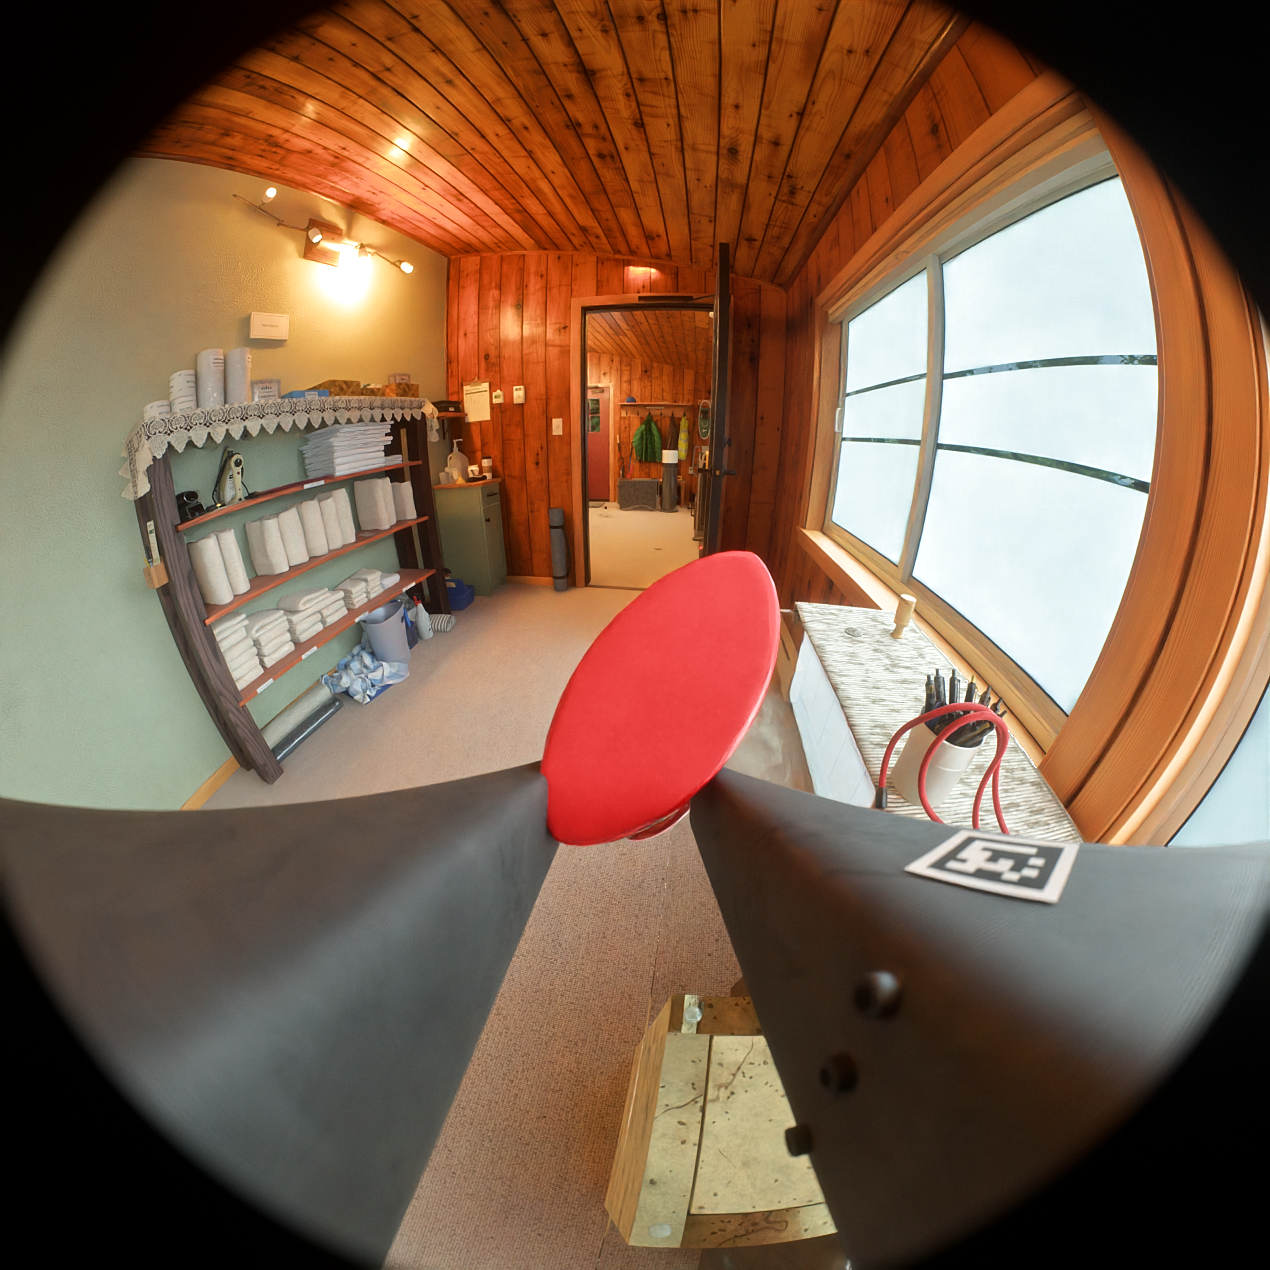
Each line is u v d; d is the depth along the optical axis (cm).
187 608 73.7
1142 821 17.7
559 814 6.3
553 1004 64.3
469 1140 29.4
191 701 90.1
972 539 71.6
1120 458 26.6
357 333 144.8
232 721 92.3
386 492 179.0
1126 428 23.7
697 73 33.5
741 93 39.1
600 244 171.6
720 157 74.9
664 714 7.1
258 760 102.7
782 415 222.4
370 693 164.7
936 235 44.8
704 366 503.0
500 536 280.9
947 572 82.7
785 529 217.7
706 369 521.5
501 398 238.9
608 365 569.7
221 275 54.4
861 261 80.3
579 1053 53.6
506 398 240.5
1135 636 20.9
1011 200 20.5
